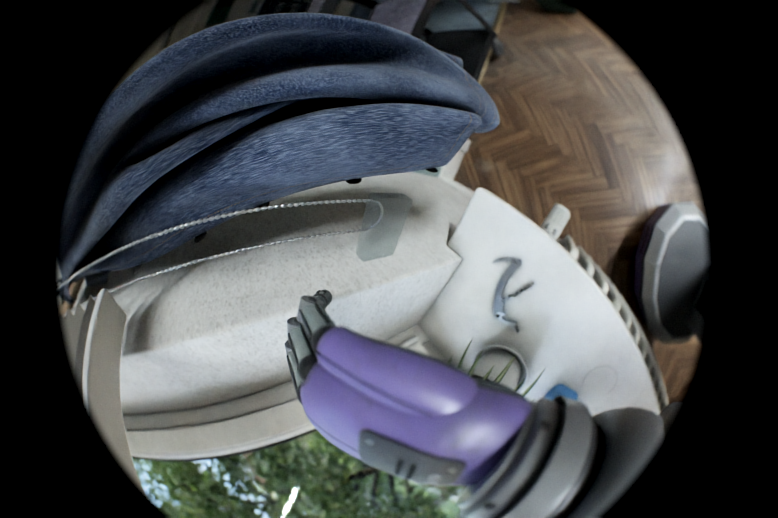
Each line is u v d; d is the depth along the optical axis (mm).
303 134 108
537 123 552
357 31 62
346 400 57
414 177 824
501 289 282
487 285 312
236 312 154
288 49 64
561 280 197
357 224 339
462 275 355
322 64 87
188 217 111
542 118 514
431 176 1008
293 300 188
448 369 56
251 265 203
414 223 409
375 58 103
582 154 425
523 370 259
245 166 104
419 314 455
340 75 83
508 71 491
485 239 297
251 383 236
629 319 155
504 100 628
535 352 242
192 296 141
